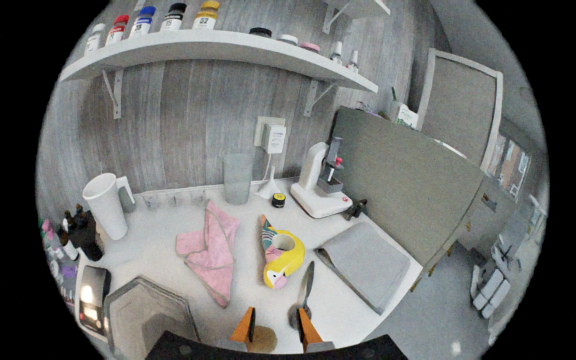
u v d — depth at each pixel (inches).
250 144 16.92
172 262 7.82
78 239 2.88
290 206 16.07
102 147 7.74
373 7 8.59
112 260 5.32
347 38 14.55
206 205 12.43
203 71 10.67
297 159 21.09
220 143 15.19
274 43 7.67
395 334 26.38
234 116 14.51
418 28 17.24
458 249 60.75
